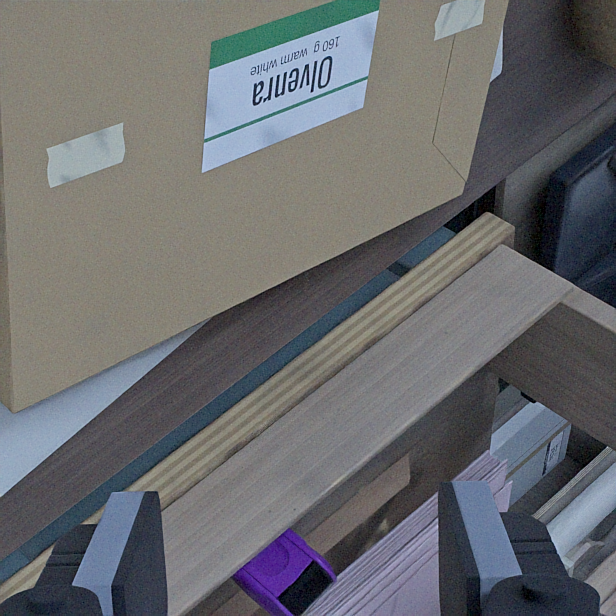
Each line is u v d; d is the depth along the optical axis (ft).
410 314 3.331
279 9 2.179
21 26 1.824
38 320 2.188
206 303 2.497
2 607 0.493
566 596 0.468
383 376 3.199
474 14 2.580
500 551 0.520
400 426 3.091
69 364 2.312
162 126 2.139
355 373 3.215
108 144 2.071
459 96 2.709
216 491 3.028
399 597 4.070
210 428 3.136
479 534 0.538
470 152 2.866
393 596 4.029
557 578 0.472
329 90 2.392
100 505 3.168
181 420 2.866
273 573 3.167
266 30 2.183
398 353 3.242
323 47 2.312
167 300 2.407
